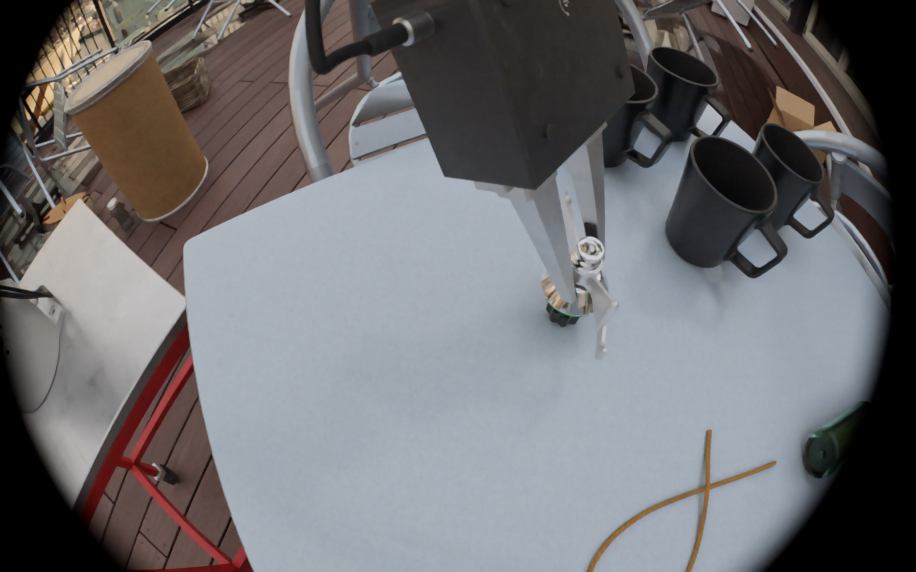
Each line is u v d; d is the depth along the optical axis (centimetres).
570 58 14.8
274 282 32.2
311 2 9.8
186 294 31.8
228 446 24.1
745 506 18.6
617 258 32.0
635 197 35.9
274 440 24.6
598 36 15.9
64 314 33.3
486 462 23.5
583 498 21.5
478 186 17.5
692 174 26.1
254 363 28.0
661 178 37.2
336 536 20.7
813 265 29.9
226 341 29.1
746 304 28.4
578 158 21.3
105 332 32.0
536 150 14.4
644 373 26.1
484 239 33.7
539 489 22.2
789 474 19.0
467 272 32.0
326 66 10.9
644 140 40.9
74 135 175.5
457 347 28.4
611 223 34.2
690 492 20.2
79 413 26.3
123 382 28.9
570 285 22.9
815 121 156.7
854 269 28.9
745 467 20.5
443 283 31.5
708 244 27.8
